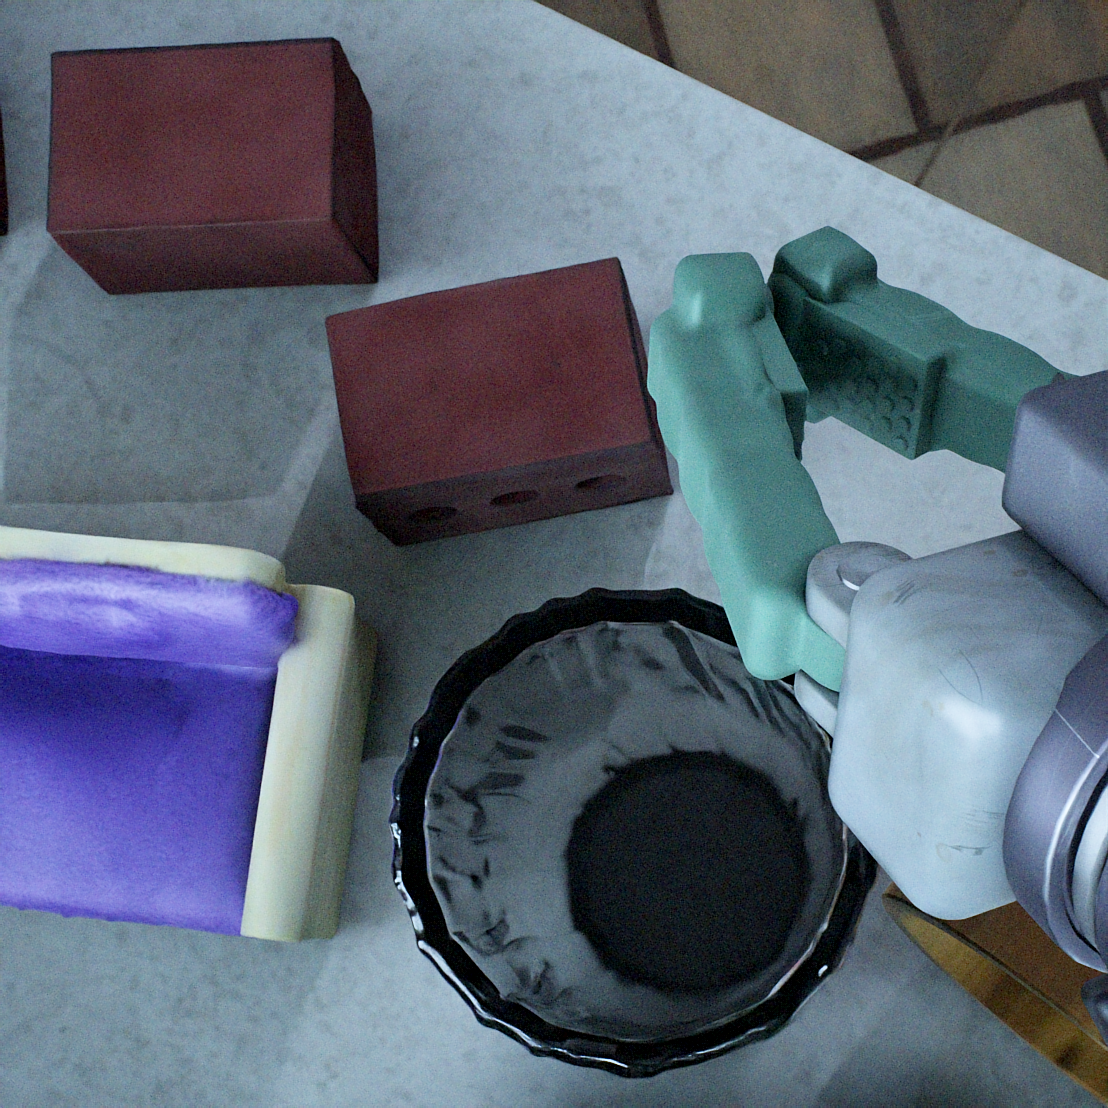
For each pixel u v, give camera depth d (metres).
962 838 0.302
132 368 0.594
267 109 0.547
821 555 0.329
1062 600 0.302
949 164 1.305
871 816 0.318
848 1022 0.539
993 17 1.320
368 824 0.562
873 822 0.318
